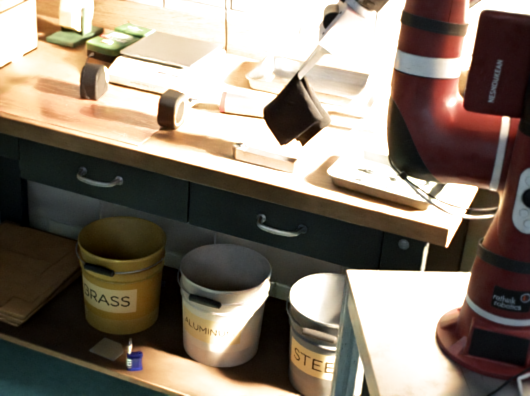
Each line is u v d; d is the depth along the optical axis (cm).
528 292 157.2
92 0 284.7
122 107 236.4
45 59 261.7
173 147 219.1
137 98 241.9
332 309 267.2
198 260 271.3
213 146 220.9
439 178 161.7
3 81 246.4
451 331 169.9
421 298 180.2
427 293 181.8
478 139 156.5
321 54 201.7
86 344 270.4
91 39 265.8
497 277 157.9
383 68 258.2
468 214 260.6
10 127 228.5
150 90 245.1
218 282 277.4
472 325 161.4
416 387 157.4
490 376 160.8
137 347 270.7
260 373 264.2
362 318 173.4
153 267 268.4
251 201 216.7
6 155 239.2
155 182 224.9
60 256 301.9
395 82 159.8
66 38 272.4
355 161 217.8
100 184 225.9
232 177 210.0
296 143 225.2
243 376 262.6
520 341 159.9
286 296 304.1
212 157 215.9
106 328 274.9
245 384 259.8
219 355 263.4
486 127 156.8
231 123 232.8
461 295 182.0
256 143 223.8
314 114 206.4
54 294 287.1
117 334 275.3
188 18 274.8
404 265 208.2
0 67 253.3
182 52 253.3
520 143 150.5
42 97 238.6
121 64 250.0
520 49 147.7
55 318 280.1
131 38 268.5
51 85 245.6
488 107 153.0
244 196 216.9
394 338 168.7
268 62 264.4
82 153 223.4
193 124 230.8
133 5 280.0
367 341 167.4
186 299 260.7
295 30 266.0
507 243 155.9
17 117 227.8
